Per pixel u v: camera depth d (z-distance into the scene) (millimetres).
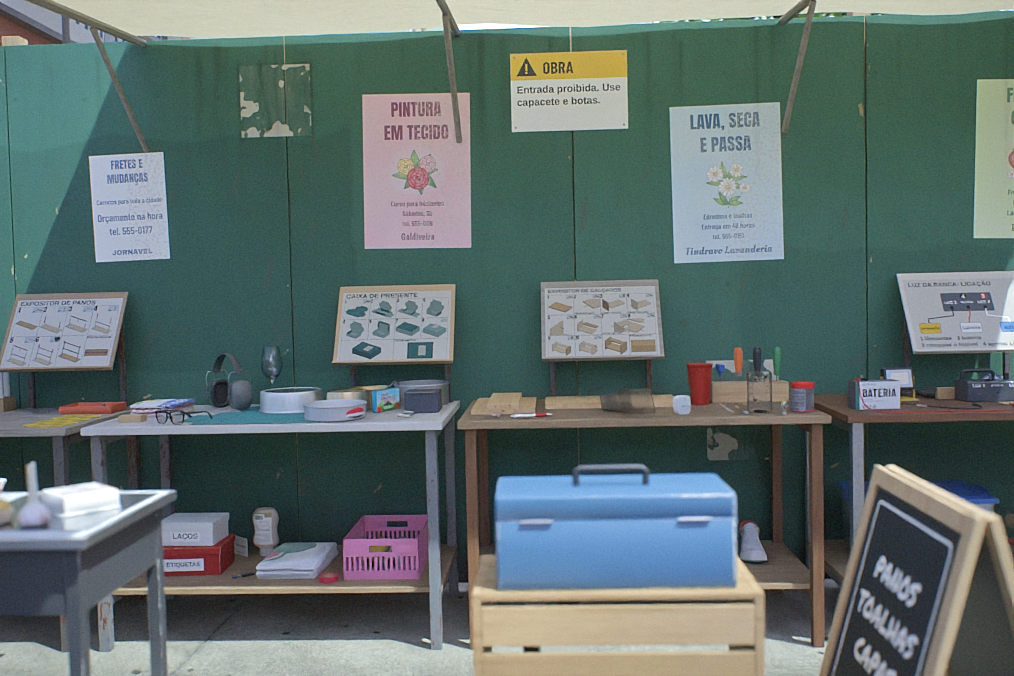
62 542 1699
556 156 3685
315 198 3732
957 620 1596
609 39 3657
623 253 3689
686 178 3666
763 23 3629
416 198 3715
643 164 3671
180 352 3782
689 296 3685
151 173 3756
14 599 1737
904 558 1834
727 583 1807
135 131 3661
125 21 3411
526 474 3743
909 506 1870
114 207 3768
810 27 3278
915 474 3677
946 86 3609
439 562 3127
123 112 3751
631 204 3680
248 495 3795
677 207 3672
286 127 3725
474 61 3683
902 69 3614
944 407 3141
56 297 3734
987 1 3364
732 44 3637
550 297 3624
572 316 3581
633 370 3707
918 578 1755
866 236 3656
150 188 3759
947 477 3672
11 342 3648
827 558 3396
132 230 3769
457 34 3647
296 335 3759
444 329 3582
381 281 3735
